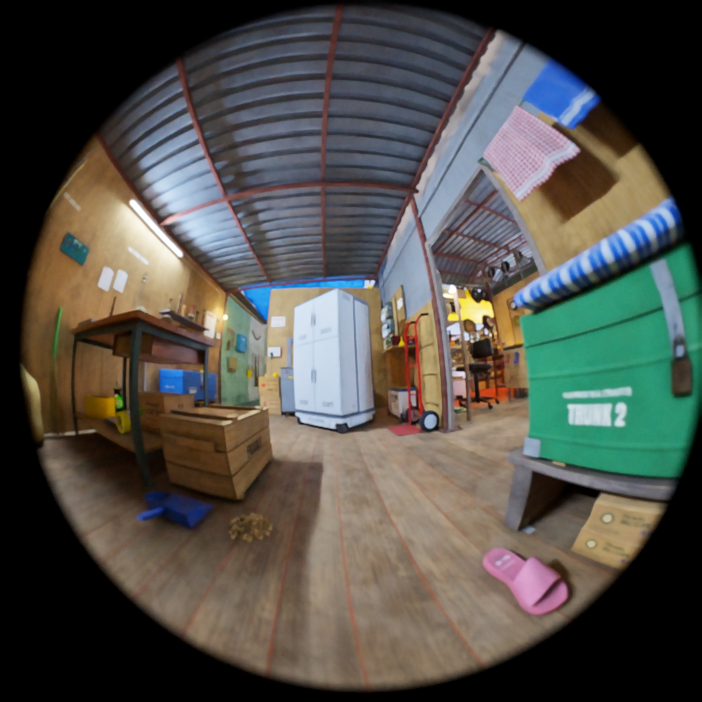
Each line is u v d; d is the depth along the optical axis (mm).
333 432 1789
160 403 657
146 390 1228
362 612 136
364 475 877
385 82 509
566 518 197
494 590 114
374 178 1607
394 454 1148
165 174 694
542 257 609
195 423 540
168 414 547
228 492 509
